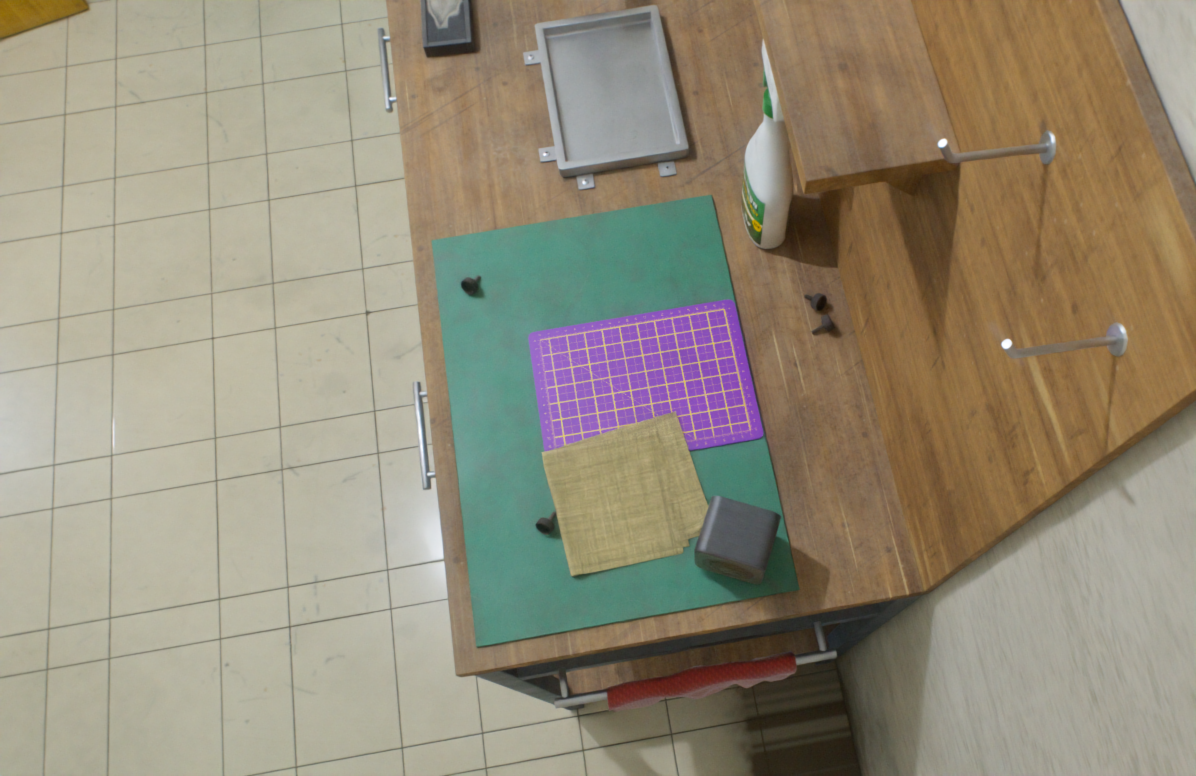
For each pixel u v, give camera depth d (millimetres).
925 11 750
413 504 2000
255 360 2116
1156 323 503
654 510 1094
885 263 985
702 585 1070
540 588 1074
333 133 2303
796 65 758
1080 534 677
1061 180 579
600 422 1133
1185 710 575
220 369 2111
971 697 1009
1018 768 898
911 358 953
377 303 2153
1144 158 487
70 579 1969
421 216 1238
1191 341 475
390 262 2186
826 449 1121
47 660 1917
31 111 2347
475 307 1189
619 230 1218
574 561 1072
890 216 939
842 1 777
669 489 1102
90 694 1893
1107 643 665
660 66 1297
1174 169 471
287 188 2257
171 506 2013
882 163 727
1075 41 534
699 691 1167
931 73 752
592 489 1104
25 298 2181
